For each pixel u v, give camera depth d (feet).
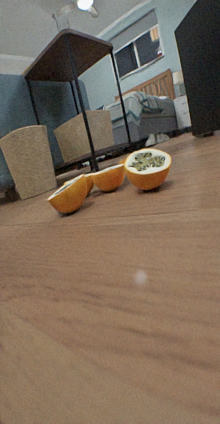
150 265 0.347
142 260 0.371
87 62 3.607
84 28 12.318
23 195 2.869
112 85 14.445
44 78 3.633
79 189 0.903
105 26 12.806
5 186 3.205
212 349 0.179
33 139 2.668
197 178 0.805
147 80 12.632
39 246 0.646
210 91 2.493
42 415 0.168
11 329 0.300
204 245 0.348
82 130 3.210
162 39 11.397
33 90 3.617
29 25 10.152
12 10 8.447
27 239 0.775
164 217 0.532
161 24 11.097
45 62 3.086
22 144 2.596
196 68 2.637
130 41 12.407
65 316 0.295
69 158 3.647
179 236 0.409
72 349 0.234
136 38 12.195
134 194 0.901
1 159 3.115
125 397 0.166
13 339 0.278
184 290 0.266
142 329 0.231
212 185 0.654
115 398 0.168
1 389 0.203
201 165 1.032
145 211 0.628
